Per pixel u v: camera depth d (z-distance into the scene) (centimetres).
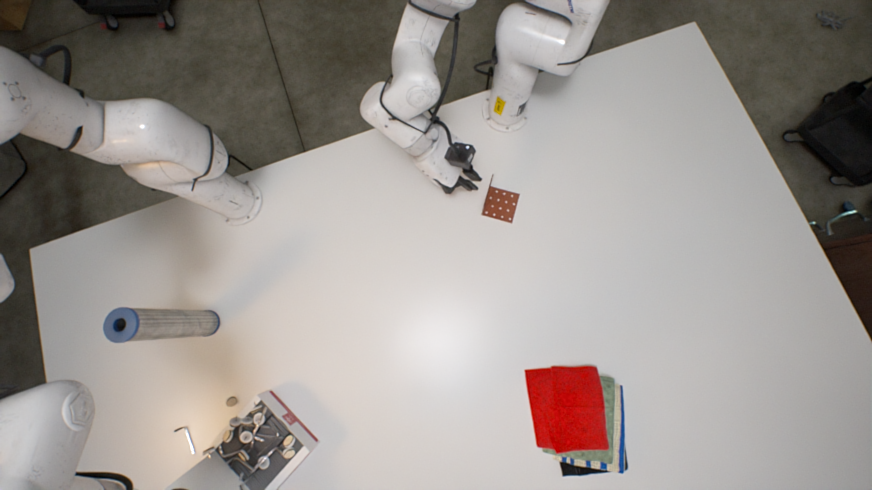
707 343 83.2
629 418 81.1
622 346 83.9
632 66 96.5
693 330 83.9
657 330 84.2
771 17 176.7
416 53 59.2
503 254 88.9
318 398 84.7
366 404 84.0
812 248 86.1
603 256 87.8
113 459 84.1
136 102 53.2
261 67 183.4
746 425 79.8
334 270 90.0
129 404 86.2
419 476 80.8
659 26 178.3
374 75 179.8
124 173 176.0
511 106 85.3
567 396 78.1
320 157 95.5
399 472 81.1
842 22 174.7
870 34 173.0
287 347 87.1
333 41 184.3
